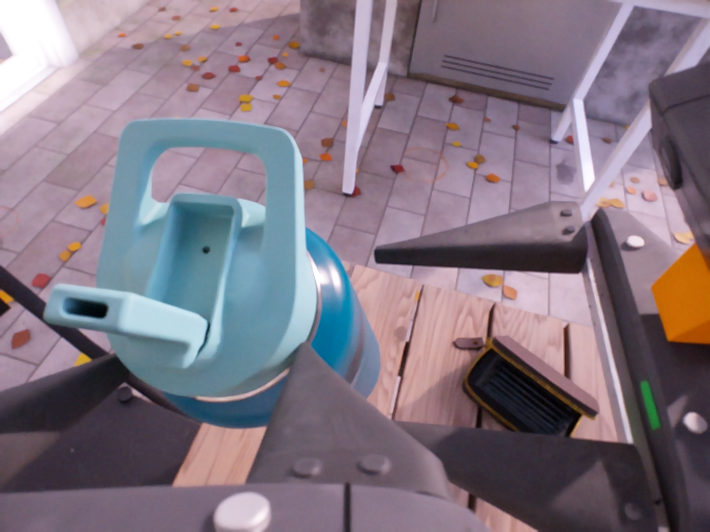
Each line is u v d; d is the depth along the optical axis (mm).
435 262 207
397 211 1627
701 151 123
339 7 2006
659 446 134
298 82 2081
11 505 51
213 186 1633
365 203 1639
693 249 141
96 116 1822
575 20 1779
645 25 1745
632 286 162
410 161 1801
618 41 1812
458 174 1776
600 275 183
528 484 133
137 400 701
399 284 529
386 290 523
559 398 392
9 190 1547
